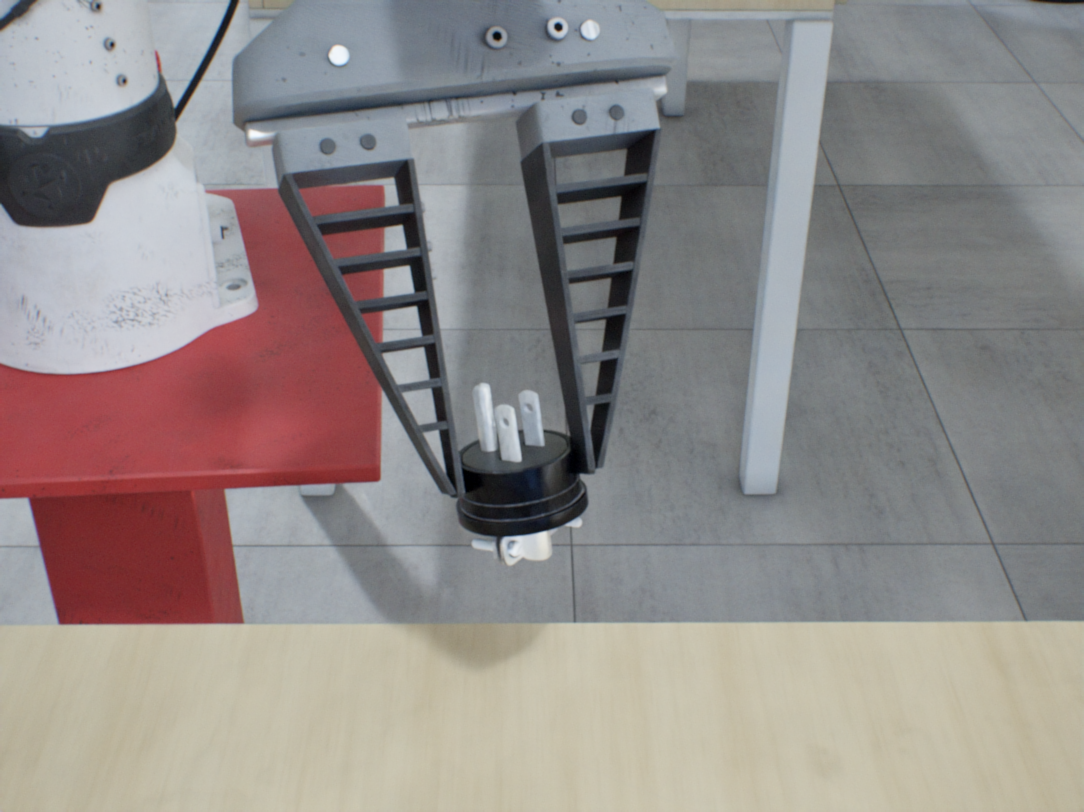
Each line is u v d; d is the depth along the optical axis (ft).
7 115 2.397
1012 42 12.297
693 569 6.434
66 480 2.356
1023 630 1.784
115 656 1.732
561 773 1.584
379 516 6.737
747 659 1.737
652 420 7.427
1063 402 7.601
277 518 6.718
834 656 1.742
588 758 1.603
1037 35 12.453
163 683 1.695
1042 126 10.751
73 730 1.631
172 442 2.442
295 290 2.889
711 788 1.568
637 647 1.753
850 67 11.760
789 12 5.615
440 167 10.042
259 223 3.139
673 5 5.593
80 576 2.963
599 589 6.316
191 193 2.640
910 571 6.435
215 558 3.099
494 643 1.757
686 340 8.103
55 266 2.538
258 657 1.733
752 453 6.753
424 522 6.702
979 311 8.406
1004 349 8.049
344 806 1.543
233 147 10.302
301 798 1.552
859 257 8.962
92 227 2.522
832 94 11.257
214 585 3.070
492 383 7.710
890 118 10.857
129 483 2.370
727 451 7.201
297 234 3.097
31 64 2.349
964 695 1.689
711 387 7.695
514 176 9.927
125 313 2.610
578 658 1.736
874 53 12.042
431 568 6.425
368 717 1.652
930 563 6.483
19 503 6.797
